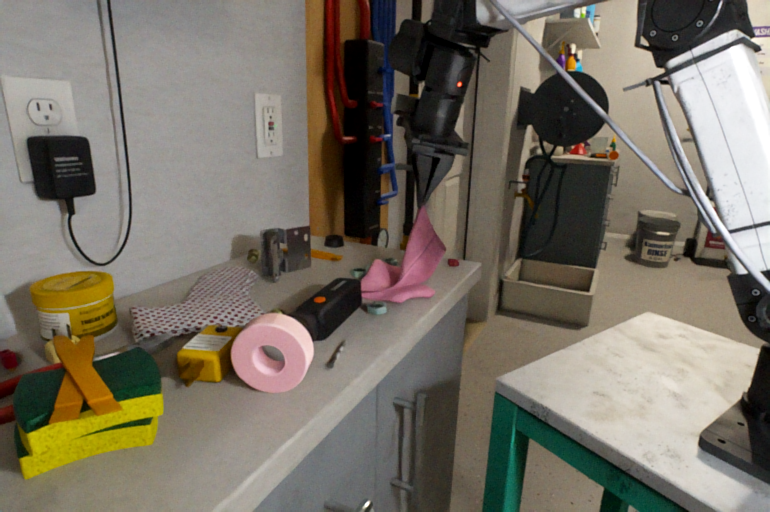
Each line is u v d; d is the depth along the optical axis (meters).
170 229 0.706
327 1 0.917
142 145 0.644
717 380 0.489
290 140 0.925
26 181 0.521
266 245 0.721
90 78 0.570
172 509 0.301
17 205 0.521
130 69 0.613
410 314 0.606
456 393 0.884
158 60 0.646
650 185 4.287
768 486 0.348
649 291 3.295
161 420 0.386
